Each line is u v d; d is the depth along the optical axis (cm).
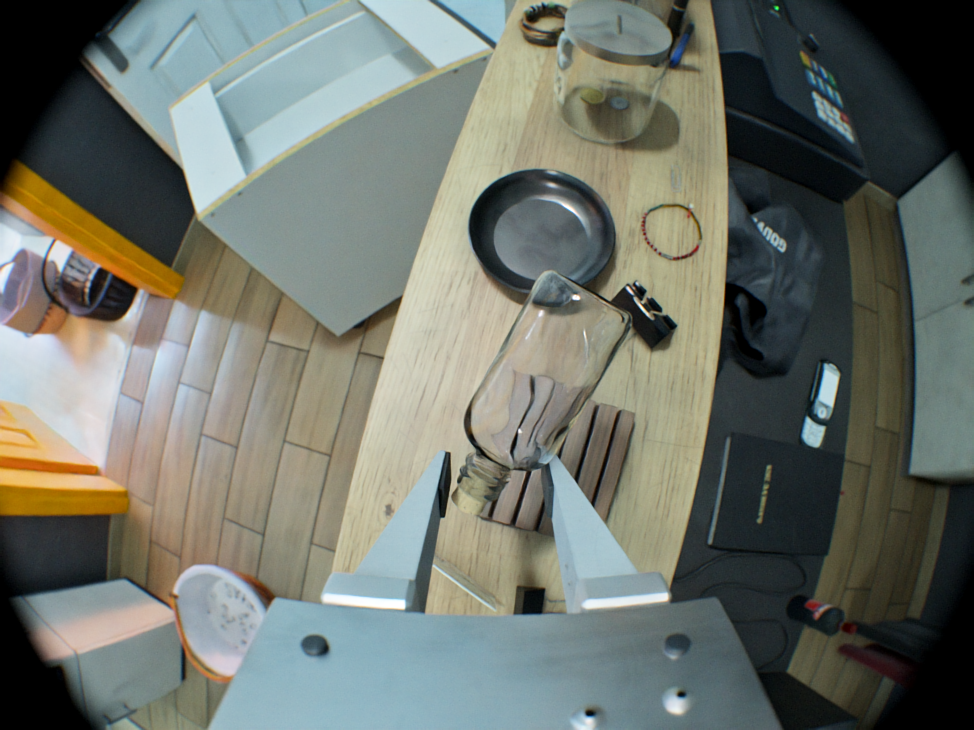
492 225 39.6
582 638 9.0
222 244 152.9
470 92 73.4
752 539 54.7
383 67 89.8
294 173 68.1
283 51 74.2
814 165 59.6
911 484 125.6
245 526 134.8
